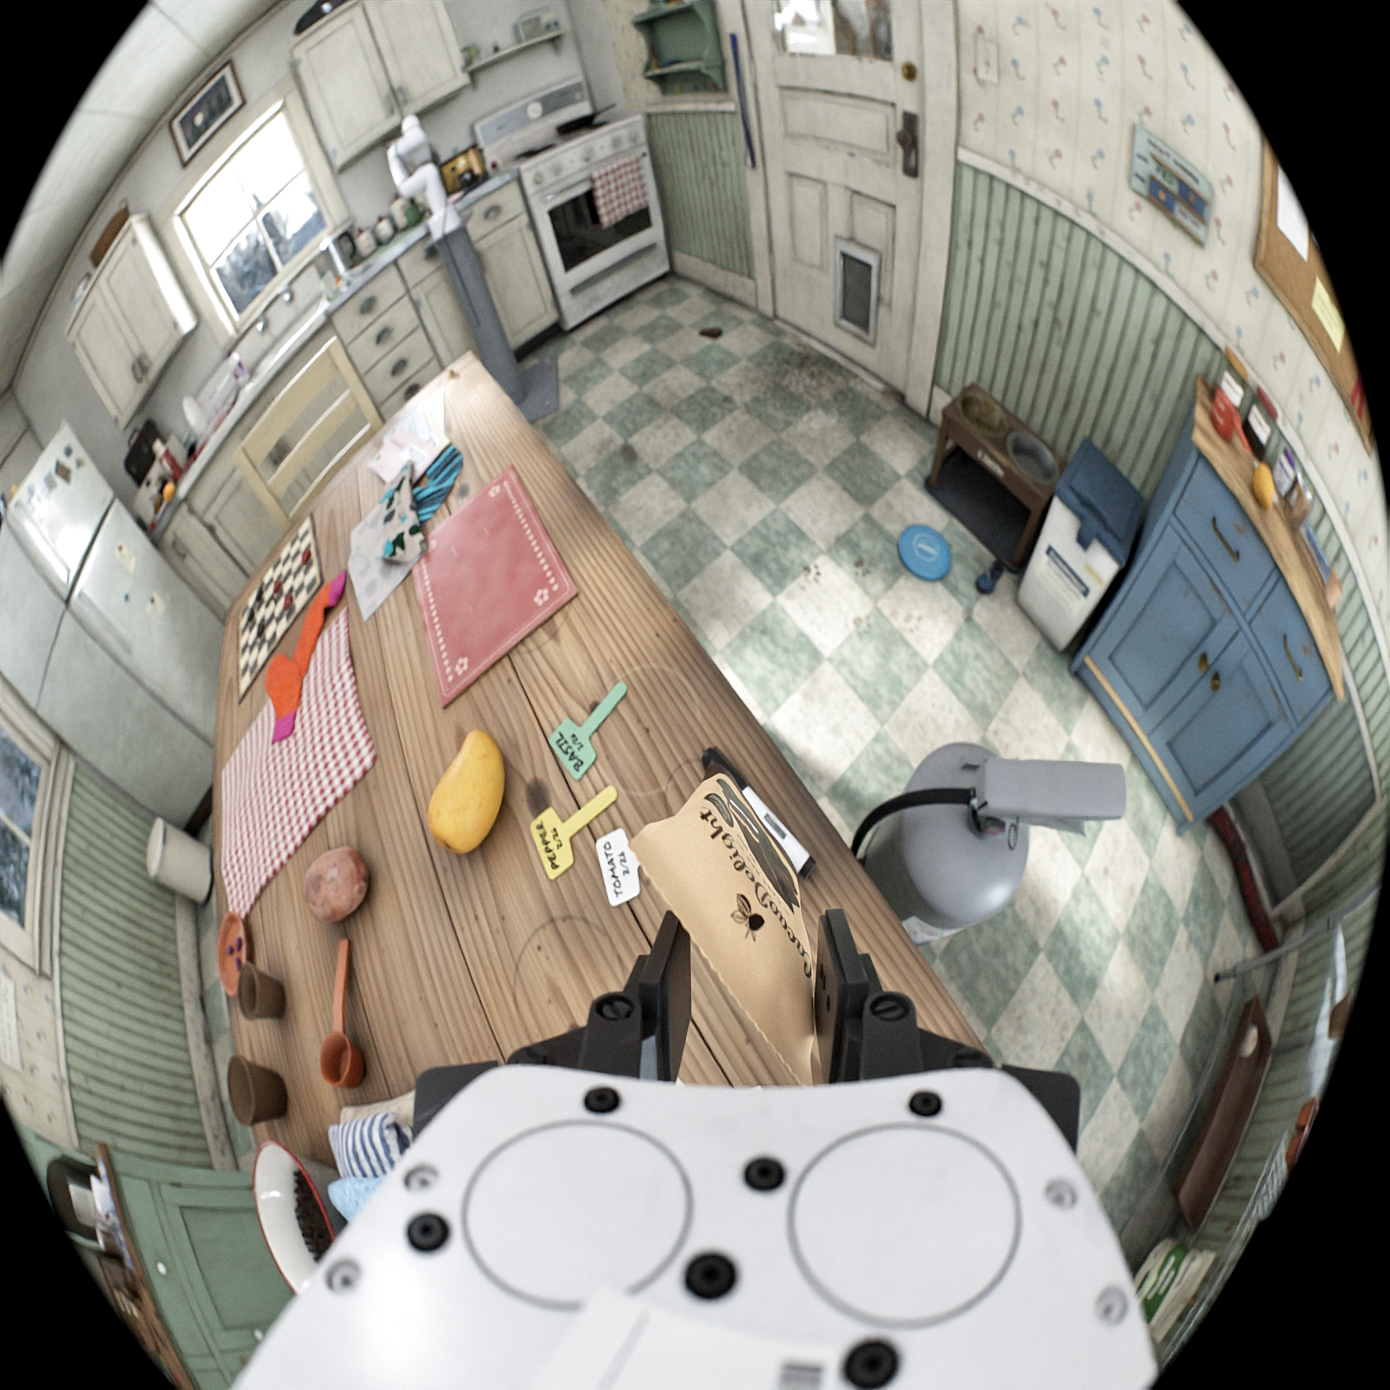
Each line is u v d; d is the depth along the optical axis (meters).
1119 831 0.864
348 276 1.564
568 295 2.258
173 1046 0.895
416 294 1.799
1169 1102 0.460
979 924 0.920
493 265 1.959
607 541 0.608
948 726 1.139
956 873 0.473
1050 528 0.968
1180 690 0.678
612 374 2.143
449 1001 0.409
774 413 1.776
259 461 0.908
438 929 0.443
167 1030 0.904
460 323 2.043
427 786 0.518
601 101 1.959
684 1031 0.122
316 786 0.558
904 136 0.911
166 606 1.364
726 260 2.114
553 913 0.430
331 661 0.653
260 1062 0.396
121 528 1.062
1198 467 0.448
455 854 0.475
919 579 1.337
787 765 0.441
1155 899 0.741
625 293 2.442
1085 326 0.795
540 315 2.287
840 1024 0.092
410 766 0.535
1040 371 1.036
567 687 0.530
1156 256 0.446
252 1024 0.422
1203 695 0.598
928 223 1.090
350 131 1.210
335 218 1.598
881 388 1.728
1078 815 0.347
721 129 1.533
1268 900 0.441
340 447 1.976
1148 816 0.838
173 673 1.317
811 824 0.414
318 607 0.723
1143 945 0.711
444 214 1.427
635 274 2.398
